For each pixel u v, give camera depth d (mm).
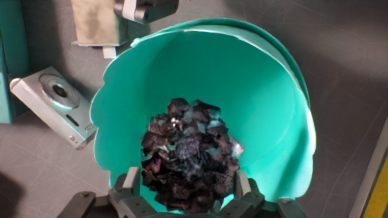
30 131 513
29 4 460
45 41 471
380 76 423
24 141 518
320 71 431
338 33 416
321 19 415
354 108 438
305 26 419
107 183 519
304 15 416
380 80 425
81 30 429
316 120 449
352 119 442
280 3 416
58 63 477
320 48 424
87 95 484
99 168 514
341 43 419
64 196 536
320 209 482
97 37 428
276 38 428
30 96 429
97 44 431
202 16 433
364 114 438
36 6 460
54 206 543
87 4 419
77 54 470
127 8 301
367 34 413
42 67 469
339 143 453
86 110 471
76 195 249
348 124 444
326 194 475
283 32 424
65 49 470
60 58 475
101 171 515
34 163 527
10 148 525
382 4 402
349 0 405
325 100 440
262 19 424
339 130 448
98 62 469
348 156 456
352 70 426
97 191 525
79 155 513
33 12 462
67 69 478
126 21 445
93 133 454
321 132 452
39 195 541
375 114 437
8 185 544
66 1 452
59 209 543
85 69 474
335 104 440
